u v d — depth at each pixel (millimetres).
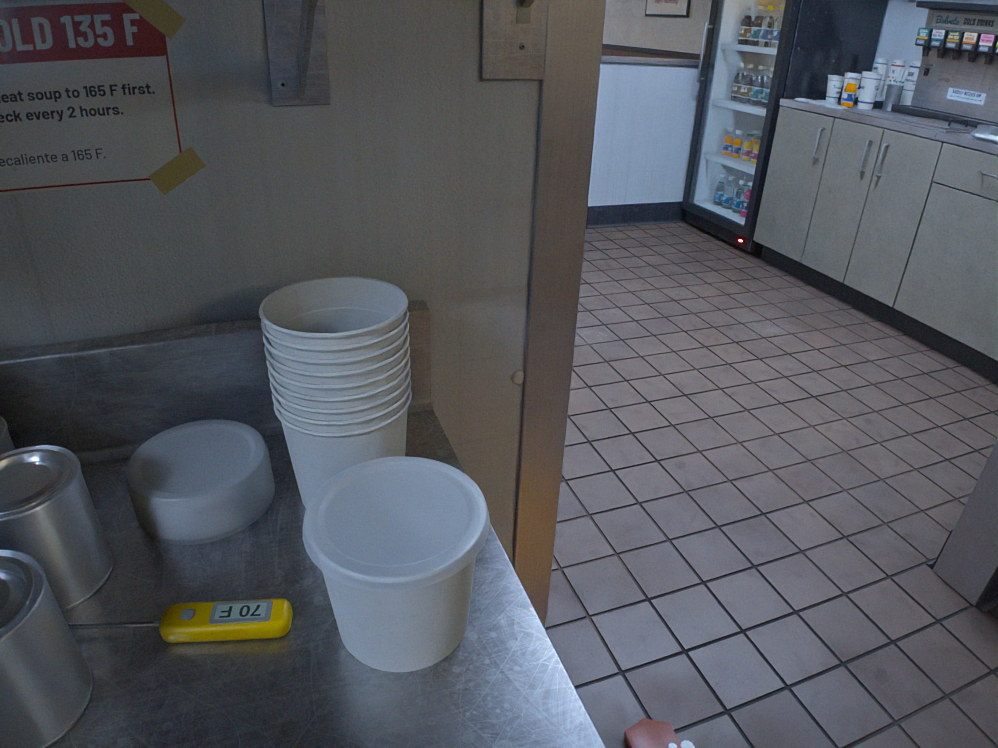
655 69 3812
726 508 1797
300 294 459
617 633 1416
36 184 448
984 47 2576
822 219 3180
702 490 1865
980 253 2429
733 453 2031
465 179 562
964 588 1500
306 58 405
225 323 526
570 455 1999
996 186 2323
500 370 670
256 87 472
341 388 405
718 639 1409
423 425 583
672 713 1244
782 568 1597
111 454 522
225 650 368
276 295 440
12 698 283
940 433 2161
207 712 332
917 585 1545
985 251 2408
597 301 3084
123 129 452
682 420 2193
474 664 368
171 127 463
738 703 1264
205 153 481
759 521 1752
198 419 538
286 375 412
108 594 398
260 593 407
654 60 3761
